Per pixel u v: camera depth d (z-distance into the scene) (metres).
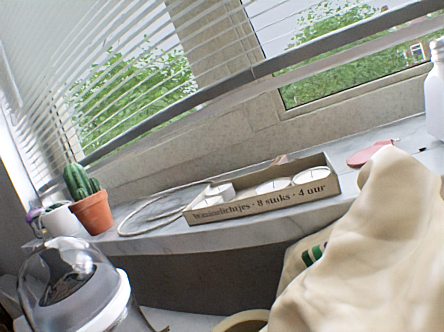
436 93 0.145
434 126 0.159
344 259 0.073
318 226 0.163
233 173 0.403
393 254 0.060
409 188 0.064
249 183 0.279
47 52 0.382
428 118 0.168
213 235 0.203
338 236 0.081
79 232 0.404
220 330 0.174
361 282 0.062
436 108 0.150
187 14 0.344
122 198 0.570
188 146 0.426
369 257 0.067
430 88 0.153
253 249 0.263
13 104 0.537
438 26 0.165
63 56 0.377
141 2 0.288
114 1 0.303
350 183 0.171
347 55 0.209
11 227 0.670
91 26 0.337
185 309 0.364
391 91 0.280
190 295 0.342
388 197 0.068
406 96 0.274
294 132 0.359
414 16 0.176
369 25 0.197
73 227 0.421
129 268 0.387
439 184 0.053
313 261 0.130
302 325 0.070
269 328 0.080
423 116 0.253
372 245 0.068
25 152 0.572
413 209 0.059
